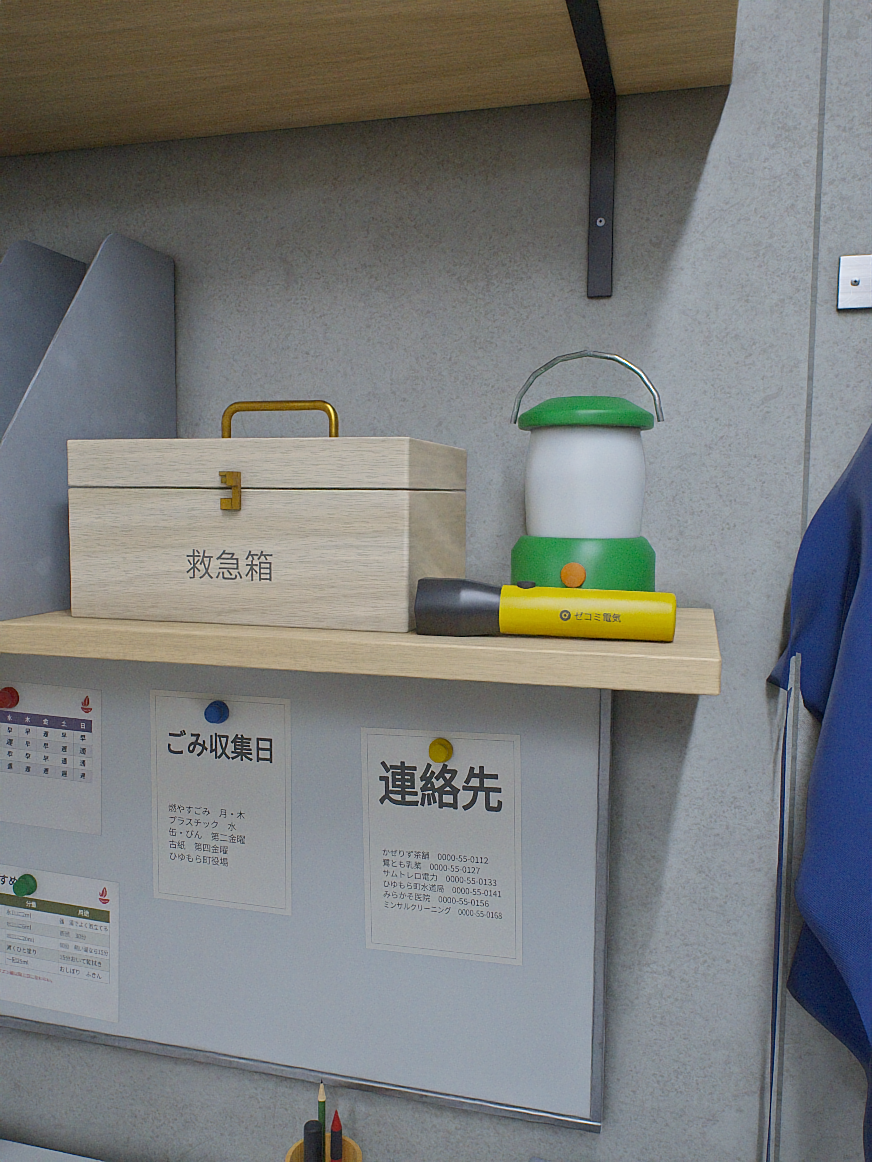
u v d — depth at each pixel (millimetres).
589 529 696
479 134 820
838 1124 811
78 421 765
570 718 830
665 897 833
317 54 716
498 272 826
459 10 649
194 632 640
